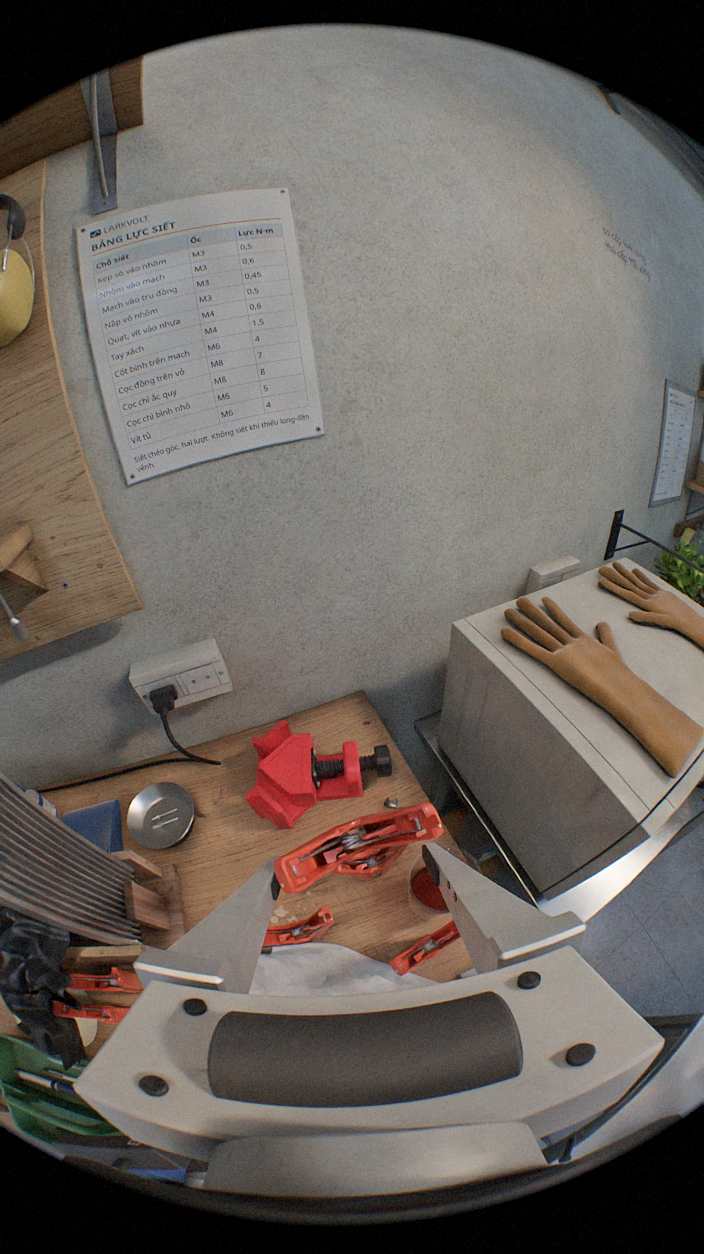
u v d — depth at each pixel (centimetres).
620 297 32.6
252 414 32.3
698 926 51.5
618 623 42.7
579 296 32.1
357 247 24.4
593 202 19.8
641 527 67.5
